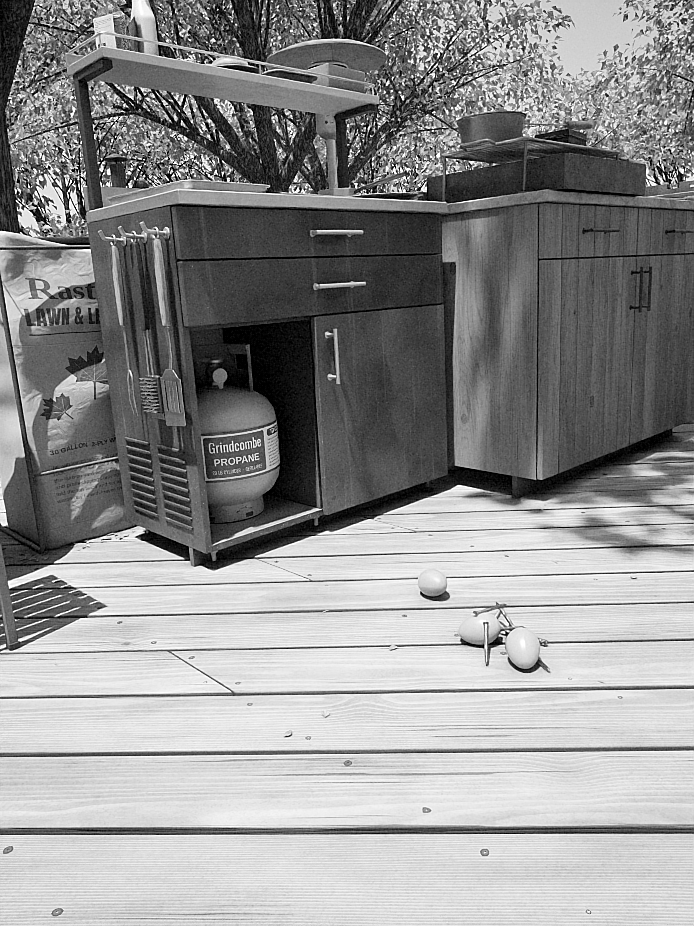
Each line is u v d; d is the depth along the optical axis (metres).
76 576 1.815
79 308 1.961
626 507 2.114
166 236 1.607
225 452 1.837
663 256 2.495
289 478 2.088
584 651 1.322
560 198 1.996
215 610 1.578
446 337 2.304
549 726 1.110
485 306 2.174
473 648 1.356
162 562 1.877
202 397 1.868
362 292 1.980
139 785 1.030
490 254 2.125
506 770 1.018
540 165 1.993
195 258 1.619
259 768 1.052
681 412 2.779
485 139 2.023
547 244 2.007
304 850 0.895
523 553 1.800
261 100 2.121
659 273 2.492
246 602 1.608
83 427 2.017
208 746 1.108
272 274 1.767
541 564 1.725
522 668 1.262
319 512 2.010
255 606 1.586
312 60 4.795
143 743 1.125
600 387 2.320
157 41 1.786
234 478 1.858
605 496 2.210
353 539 1.967
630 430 2.508
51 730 1.172
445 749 1.073
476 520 2.064
